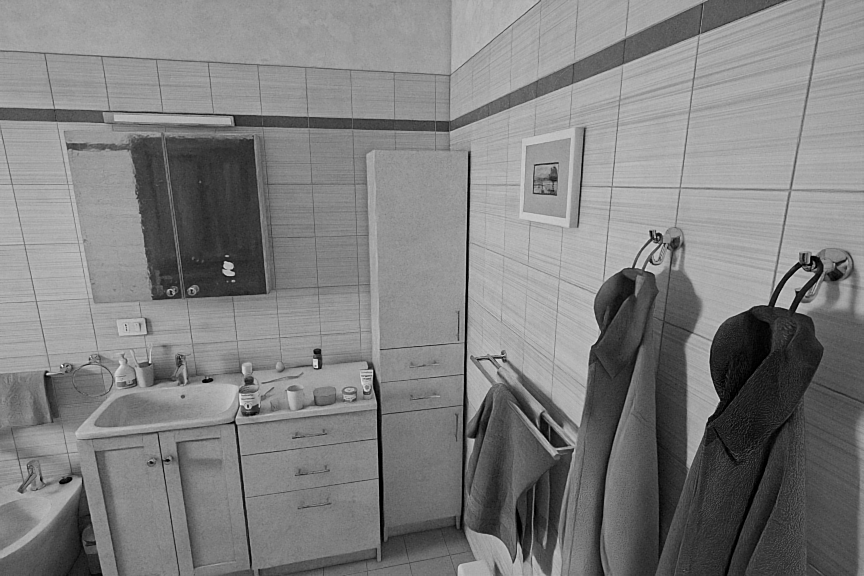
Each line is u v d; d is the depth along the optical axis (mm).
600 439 878
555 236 1251
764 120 647
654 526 839
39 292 1964
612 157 988
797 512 554
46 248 1933
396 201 1882
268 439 1865
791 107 609
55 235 1930
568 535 930
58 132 1852
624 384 860
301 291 2222
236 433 1856
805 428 613
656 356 886
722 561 627
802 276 606
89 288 2005
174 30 1870
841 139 553
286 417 1846
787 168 618
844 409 565
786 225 624
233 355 2216
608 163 1003
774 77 629
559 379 1270
